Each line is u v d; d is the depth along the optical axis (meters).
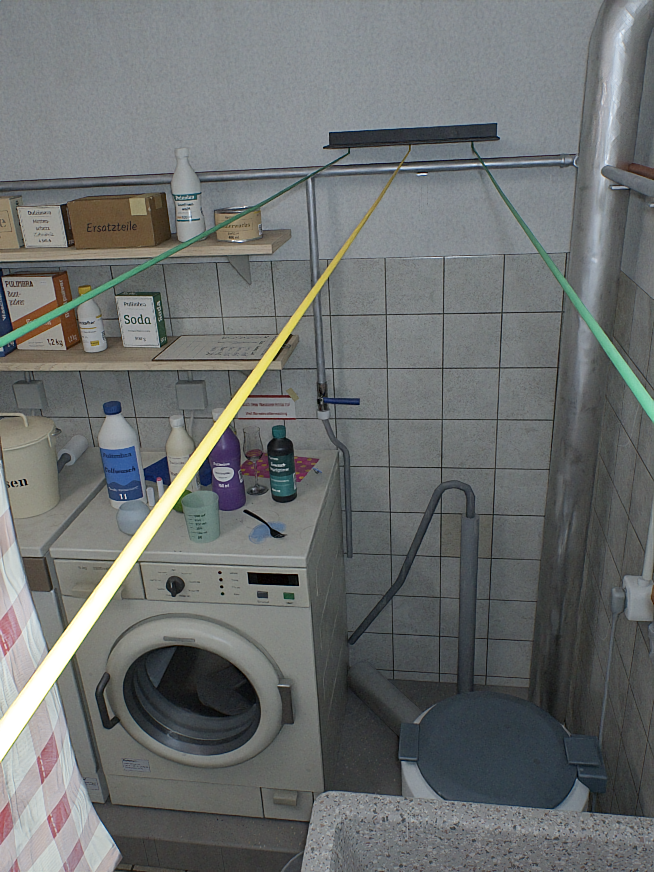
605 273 1.434
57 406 2.205
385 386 2.027
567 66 1.655
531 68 1.667
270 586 1.629
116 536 1.709
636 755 1.436
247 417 2.123
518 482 2.085
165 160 1.867
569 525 1.664
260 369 0.293
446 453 2.081
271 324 2.002
